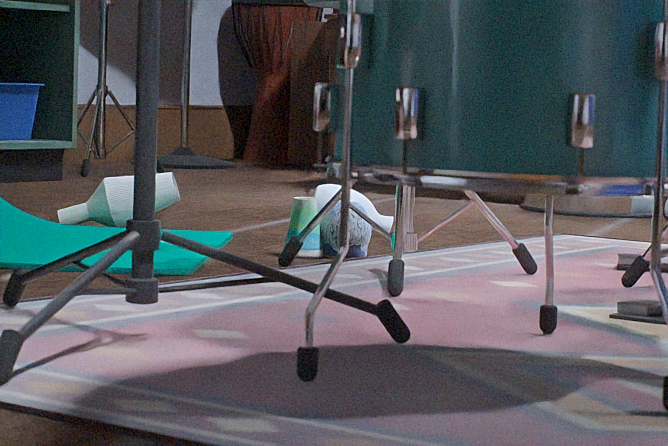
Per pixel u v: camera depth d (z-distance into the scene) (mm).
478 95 1549
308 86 5430
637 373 1754
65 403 1492
